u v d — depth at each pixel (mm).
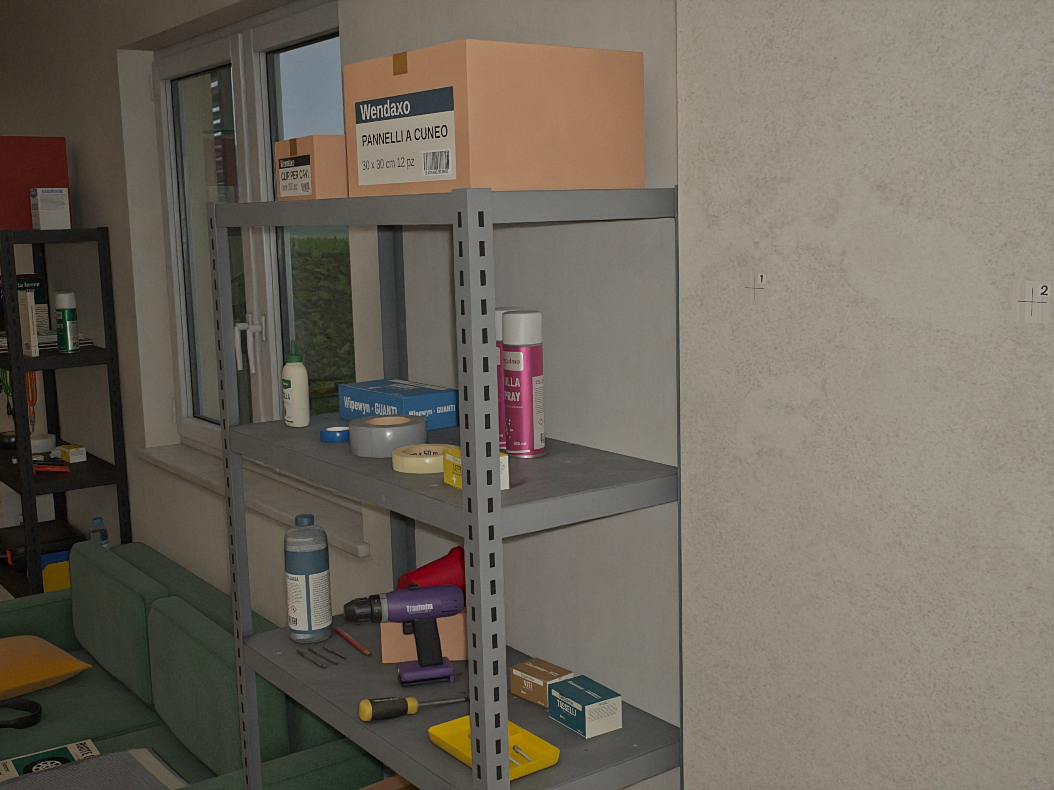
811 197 1513
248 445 2250
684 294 1718
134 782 2805
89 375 4436
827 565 1556
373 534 2744
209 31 3495
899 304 1423
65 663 3564
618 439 1999
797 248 1540
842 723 1564
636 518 1983
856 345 1481
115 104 3877
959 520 1388
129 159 3869
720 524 1708
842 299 1491
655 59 1831
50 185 4200
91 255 4259
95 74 4009
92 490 4565
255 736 2455
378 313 2616
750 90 1576
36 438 4616
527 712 2015
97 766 2892
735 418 1662
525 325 1947
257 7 3120
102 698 3461
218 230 2303
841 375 1504
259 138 3250
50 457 4437
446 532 2481
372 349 2655
